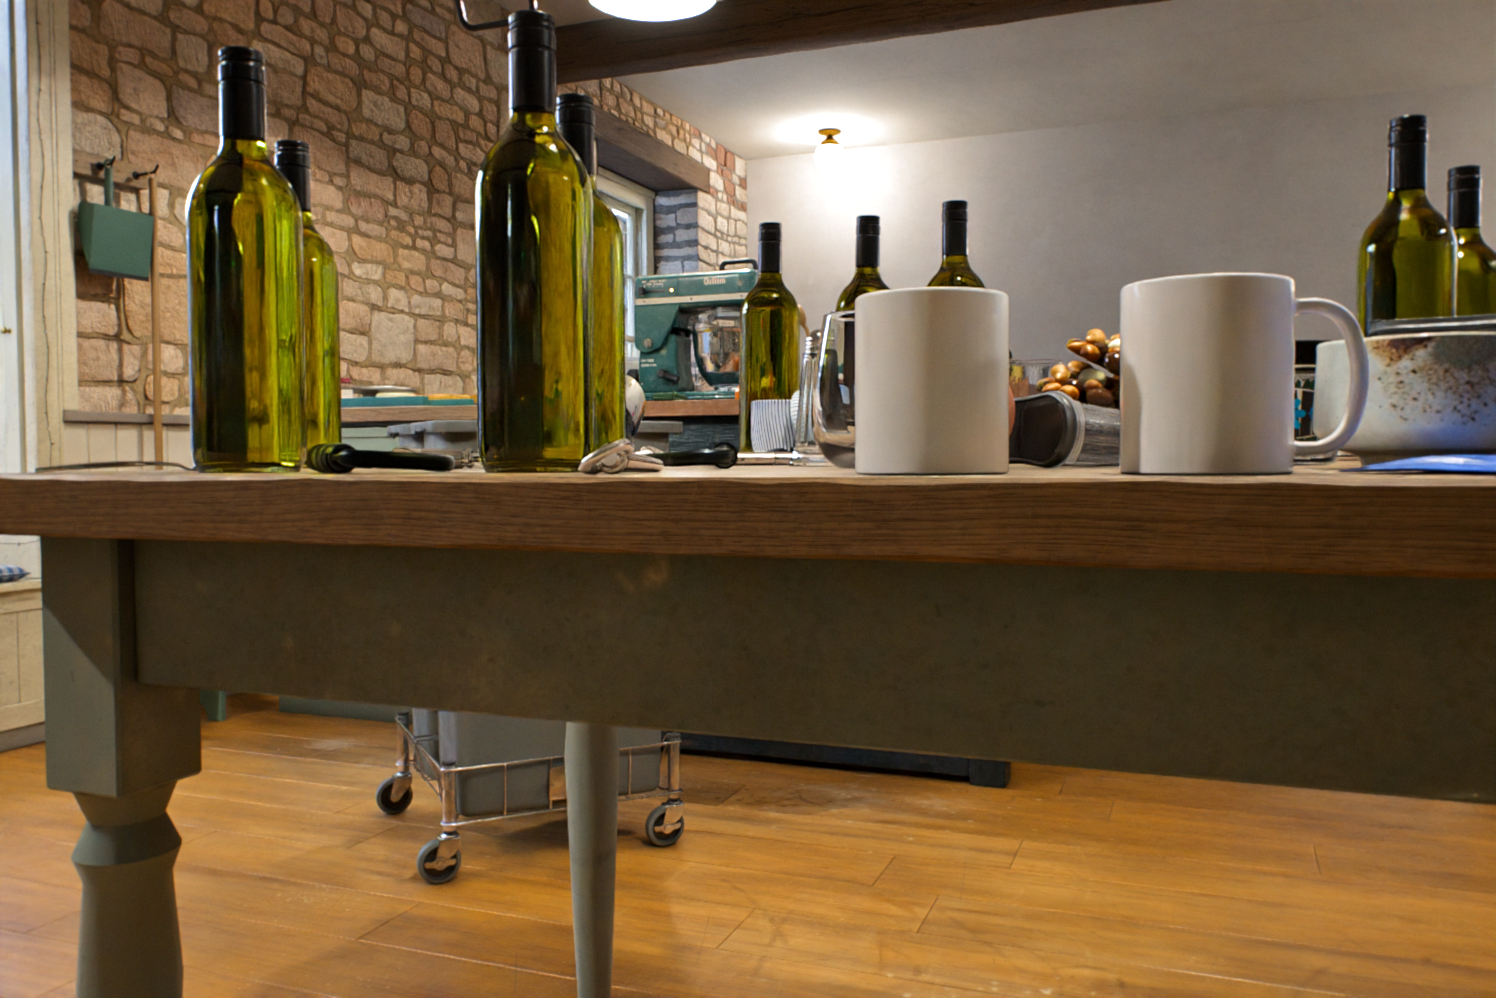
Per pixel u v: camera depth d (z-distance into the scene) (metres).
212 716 3.598
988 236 7.939
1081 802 2.709
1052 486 0.524
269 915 2.071
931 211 8.075
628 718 0.691
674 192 7.808
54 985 1.802
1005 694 0.610
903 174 8.138
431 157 5.105
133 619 0.833
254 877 2.258
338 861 2.344
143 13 3.724
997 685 0.611
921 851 2.383
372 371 4.742
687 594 0.674
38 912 2.091
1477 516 0.465
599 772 1.501
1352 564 0.481
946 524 0.543
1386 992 1.753
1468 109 6.895
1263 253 7.322
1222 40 6.124
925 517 0.546
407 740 2.655
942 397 0.593
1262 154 7.305
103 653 0.825
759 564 0.657
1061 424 0.769
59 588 0.838
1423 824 2.536
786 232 8.465
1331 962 1.857
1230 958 1.873
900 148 8.139
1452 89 6.921
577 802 1.505
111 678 0.823
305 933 1.992
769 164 8.495
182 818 2.628
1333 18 5.820
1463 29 5.983
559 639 0.706
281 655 0.785
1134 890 2.165
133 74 3.685
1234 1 5.592
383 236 4.809
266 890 2.190
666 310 3.287
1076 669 0.596
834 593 0.642
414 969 1.850
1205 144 7.423
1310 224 7.220
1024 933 1.975
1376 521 0.478
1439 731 0.538
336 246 4.543
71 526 0.749
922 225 8.101
